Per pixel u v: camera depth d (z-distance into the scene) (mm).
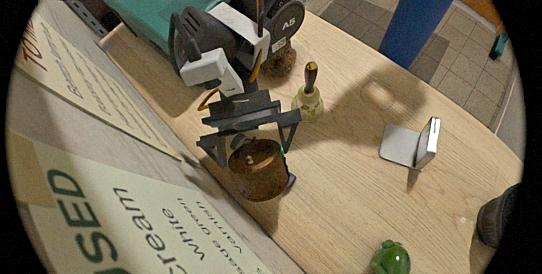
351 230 388
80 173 97
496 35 1423
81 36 469
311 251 384
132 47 618
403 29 706
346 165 429
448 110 440
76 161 101
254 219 416
